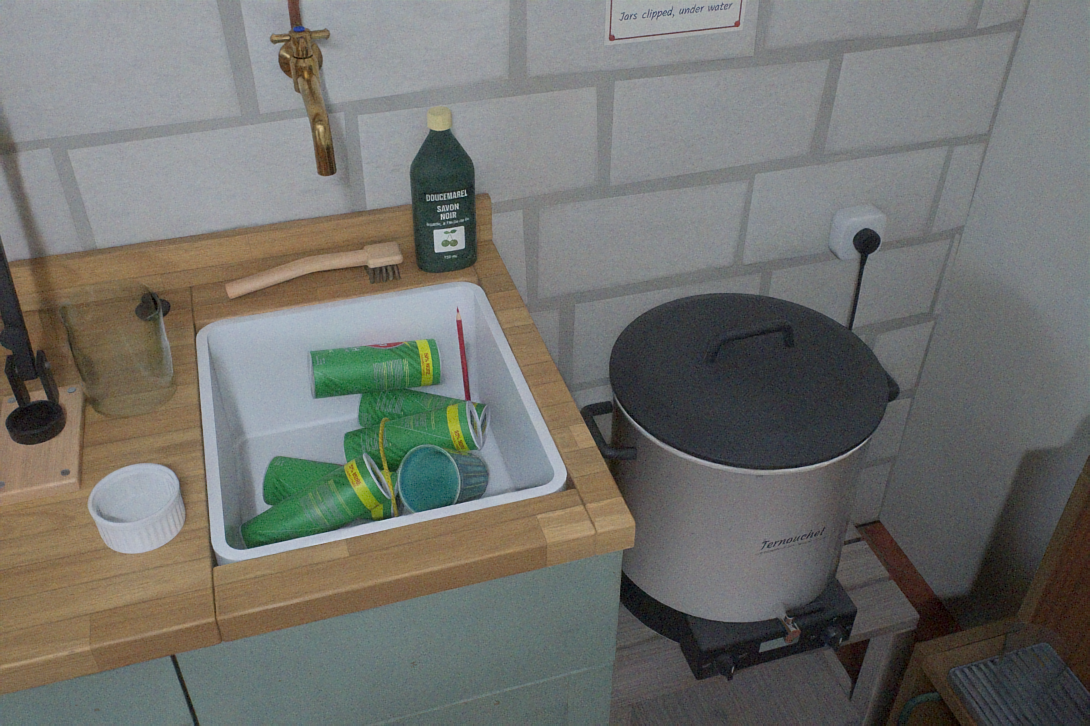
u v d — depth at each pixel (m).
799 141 1.655
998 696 1.344
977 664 1.367
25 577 1.049
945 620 2.131
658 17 1.450
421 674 1.208
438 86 1.420
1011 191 1.746
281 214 1.463
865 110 1.655
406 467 1.347
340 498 1.278
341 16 1.325
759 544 1.396
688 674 1.530
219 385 1.426
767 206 1.711
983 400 1.916
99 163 1.344
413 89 1.412
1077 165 1.596
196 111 1.341
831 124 1.653
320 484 1.290
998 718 1.302
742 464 1.298
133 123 1.326
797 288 1.845
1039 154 1.668
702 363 1.406
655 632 1.589
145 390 1.280
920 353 2.047
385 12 1.338
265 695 1.147
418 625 1.154
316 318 1.428
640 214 1.647
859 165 1.719
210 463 1.183
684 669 1.537
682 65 1.513
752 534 1.384
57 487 1.131
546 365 1.324
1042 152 1.661
